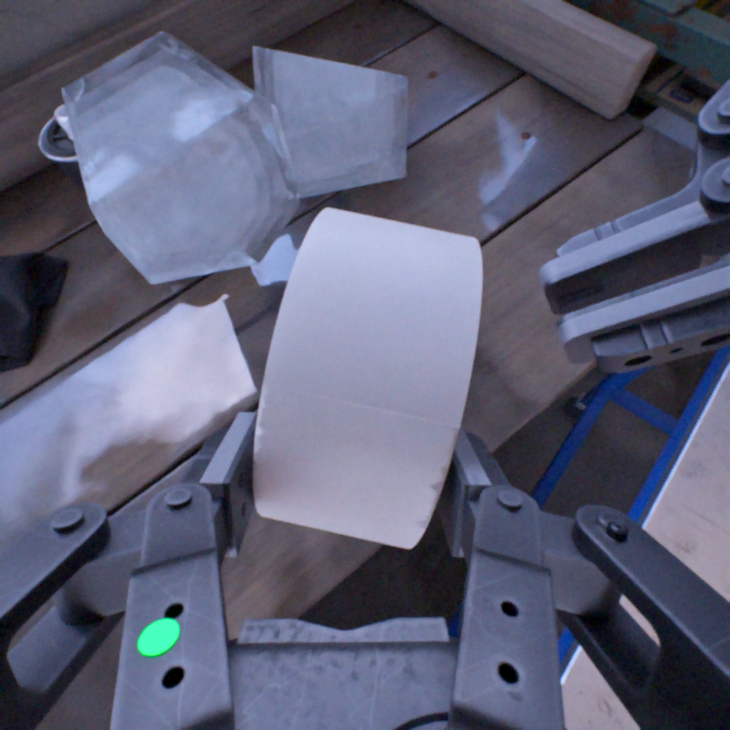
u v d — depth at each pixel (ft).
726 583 1.081
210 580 0.193
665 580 0.221
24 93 1.534
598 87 1.512
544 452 3.502
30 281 1.402
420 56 1.826
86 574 0.242
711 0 2.635
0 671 0.192
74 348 1.369
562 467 2.801
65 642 0.242
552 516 0.289
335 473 0.328
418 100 1.709
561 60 1.561
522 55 1.675
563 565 0.259
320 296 0.319
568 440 2.868
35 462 1.219
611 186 1.434
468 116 1.642
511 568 0.205
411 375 0.308
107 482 1.174
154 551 0.229
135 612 0.177
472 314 0.321
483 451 0.369
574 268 0.345
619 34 1.405
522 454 3.512
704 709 0.187
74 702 0.968
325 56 1.891
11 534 1.140
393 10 1.990
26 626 1.043
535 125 1.588
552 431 3.567
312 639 0.191
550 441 3.534
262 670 0.174
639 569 0.227
